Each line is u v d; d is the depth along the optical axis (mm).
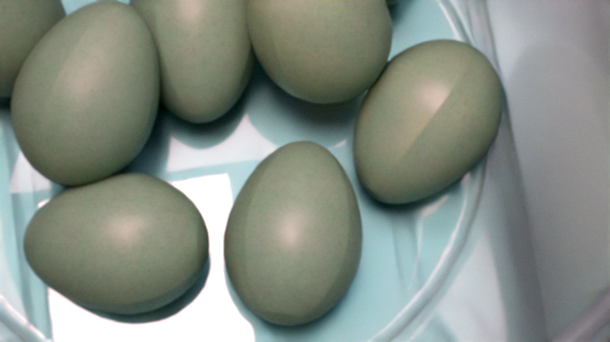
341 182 447
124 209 426
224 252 446
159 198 433
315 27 422
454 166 454
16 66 445
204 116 464
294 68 435
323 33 424
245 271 434
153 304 438
